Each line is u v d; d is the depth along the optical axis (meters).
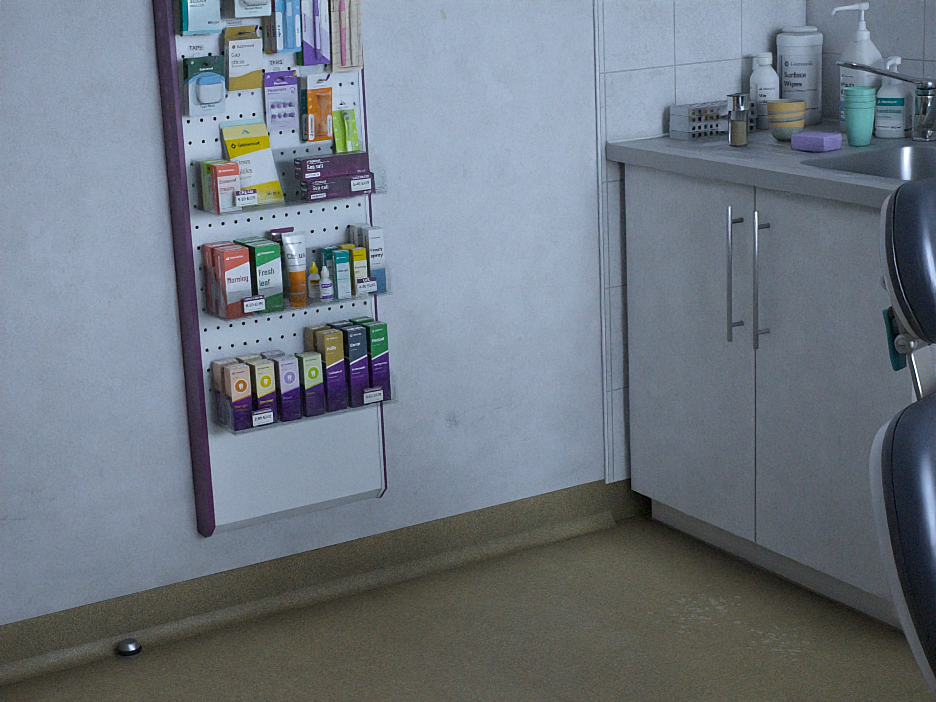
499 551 4.113
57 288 3.460
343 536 3.908
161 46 3.445
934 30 3.941
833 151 3.778
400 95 3.769
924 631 2.016
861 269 3.439
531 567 4.019
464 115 3.859
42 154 3.393
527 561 4.056
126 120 3.467
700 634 3.619
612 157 4.042
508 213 3.967
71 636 3.614
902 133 3.920
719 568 3.964
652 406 4.120
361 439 3.802
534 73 3.931
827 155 3.727
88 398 3.538
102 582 3.631
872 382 3.465
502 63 3.884
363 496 3.851
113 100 3.445
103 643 3.652
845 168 3.738
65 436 3.528
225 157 3.514
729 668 3.457
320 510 3.865
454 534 4.056
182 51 3.425
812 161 3.690
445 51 3.804
